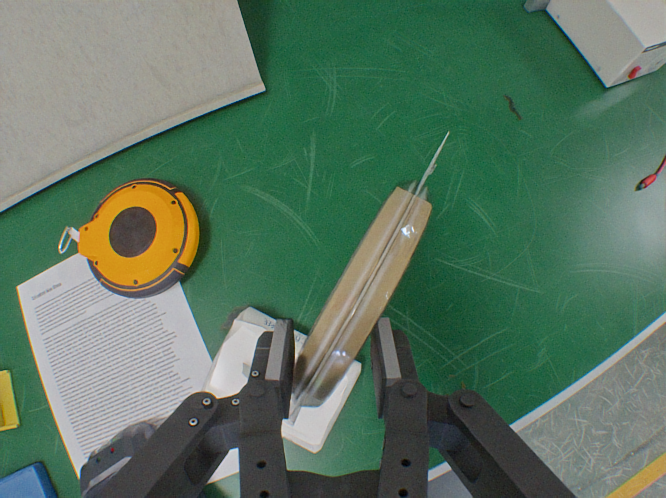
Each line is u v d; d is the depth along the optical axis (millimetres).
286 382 132
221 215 423
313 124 454
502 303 398
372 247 144
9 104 348
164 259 365
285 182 434
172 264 369
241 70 437
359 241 416
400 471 87
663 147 459
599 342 385
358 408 370
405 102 464
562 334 389
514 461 91
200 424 106
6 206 410
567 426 1036
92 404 364
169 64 400
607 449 1008
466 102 466
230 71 433
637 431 1020
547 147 451
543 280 405
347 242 416
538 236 419
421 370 380
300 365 151
